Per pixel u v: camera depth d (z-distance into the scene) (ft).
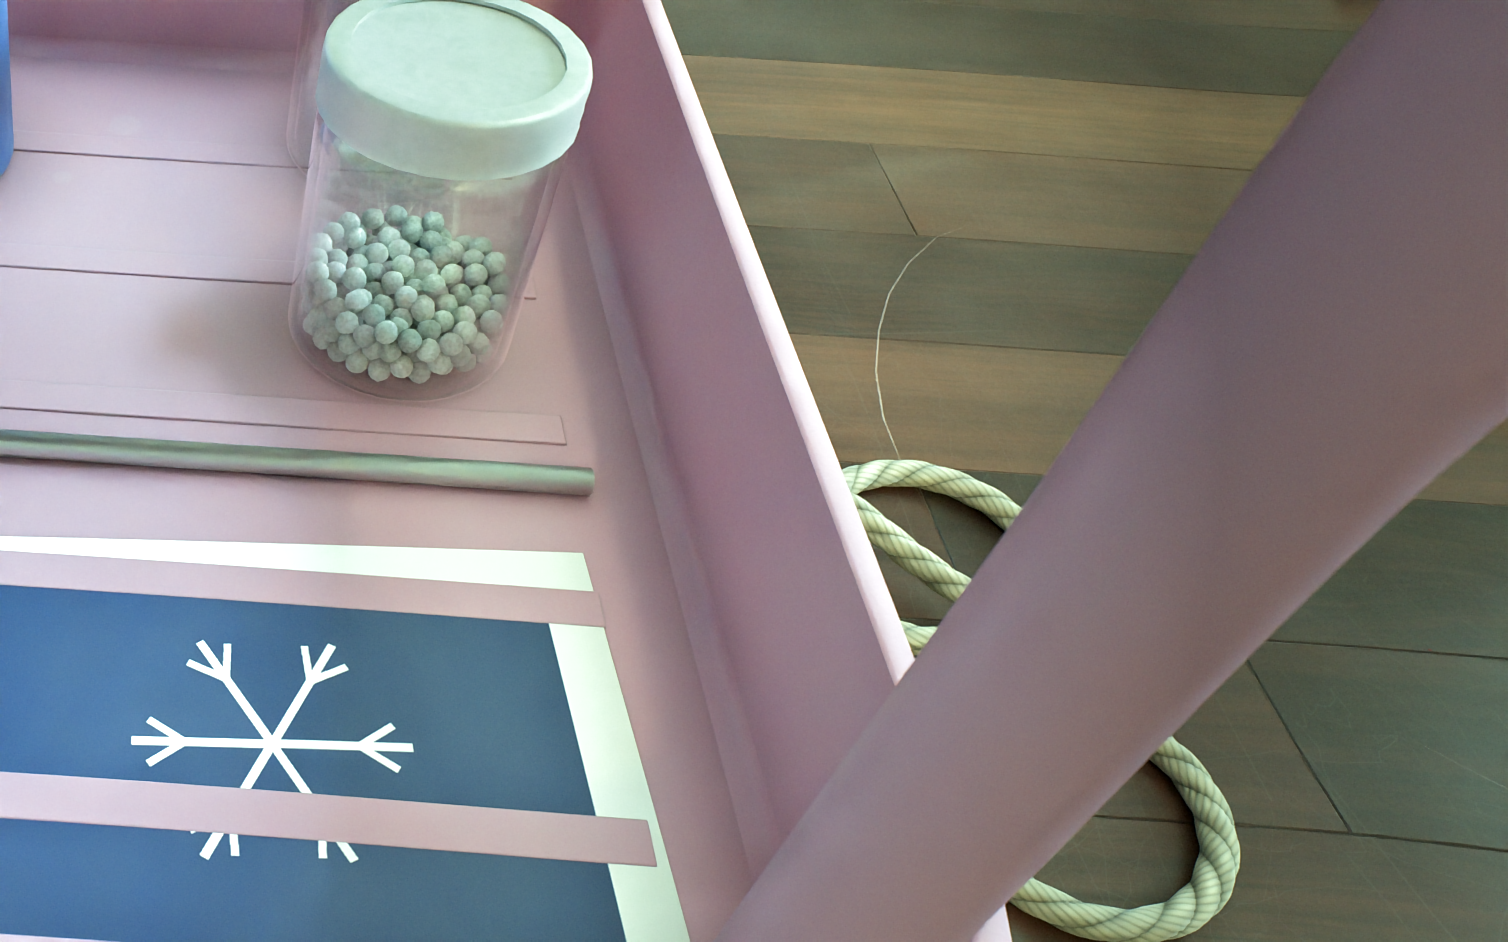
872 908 0.524
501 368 1.441
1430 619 1.843
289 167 1.677
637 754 1.125
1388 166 0.305
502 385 1.423
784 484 1.089
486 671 1.175
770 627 1.098
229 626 1.196
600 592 1.241
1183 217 2.455
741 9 2.907
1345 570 1.897
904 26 2.883
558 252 1.579
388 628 1.202
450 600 1.224
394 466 1.307
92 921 1.011
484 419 1.383
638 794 1.100
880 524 1.835
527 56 1.246
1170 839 1.603
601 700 1.159
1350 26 2.960
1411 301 0.311
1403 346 0.317
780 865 0.578
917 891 0.504
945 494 1.954
